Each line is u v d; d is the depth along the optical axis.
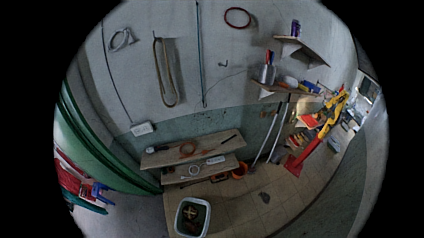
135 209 0.947
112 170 0.534
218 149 0.772
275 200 1.163
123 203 0.943
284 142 1.584
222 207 1.156
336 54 0.389
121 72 0.292
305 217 0.690
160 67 0.392
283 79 0.591
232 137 0.843
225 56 0.458
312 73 0.642
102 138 0.393
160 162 0.680
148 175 1.002
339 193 0.481
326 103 0.869
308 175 1.350
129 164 0.696
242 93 0.682
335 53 0.382
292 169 1.470
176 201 1.177
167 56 0.363
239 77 0.583
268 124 1.046
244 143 0.810
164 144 0.801
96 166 0.426
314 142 1.015
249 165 1.548
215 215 1.077
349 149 1.260
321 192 1.010
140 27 0.167
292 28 0.234
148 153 0.685
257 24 0.310
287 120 1.115
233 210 1.123
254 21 0.293
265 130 1.111
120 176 0.624
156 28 0.217
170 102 0.569
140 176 0.827
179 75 0.469
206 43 0.375
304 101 0.944
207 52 0.417
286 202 1.110
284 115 0.935
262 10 0.222
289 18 0.234
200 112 0.701
